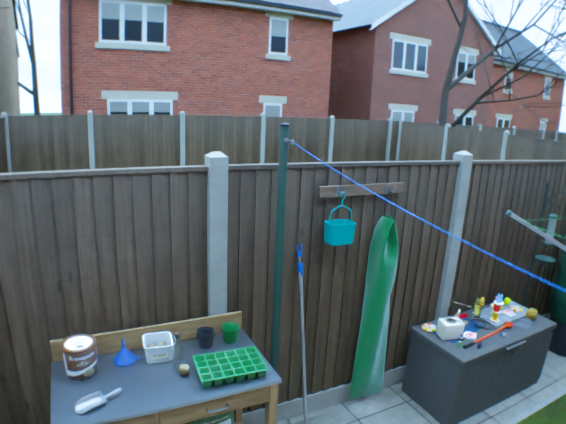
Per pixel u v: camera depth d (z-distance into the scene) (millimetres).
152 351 2059
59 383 1863
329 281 2794
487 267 3534
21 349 2025
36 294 2002
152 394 1855
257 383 1984
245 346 2294
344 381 3094
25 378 2064
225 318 2393
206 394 1884
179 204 2223
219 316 2372
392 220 2703
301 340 2633
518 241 3658
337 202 2669
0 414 2043
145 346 2170
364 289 2956
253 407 2774
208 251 2346
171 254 2275
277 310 2452
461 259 3340
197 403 1867
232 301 2507
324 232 2582
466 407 2872
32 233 1933
